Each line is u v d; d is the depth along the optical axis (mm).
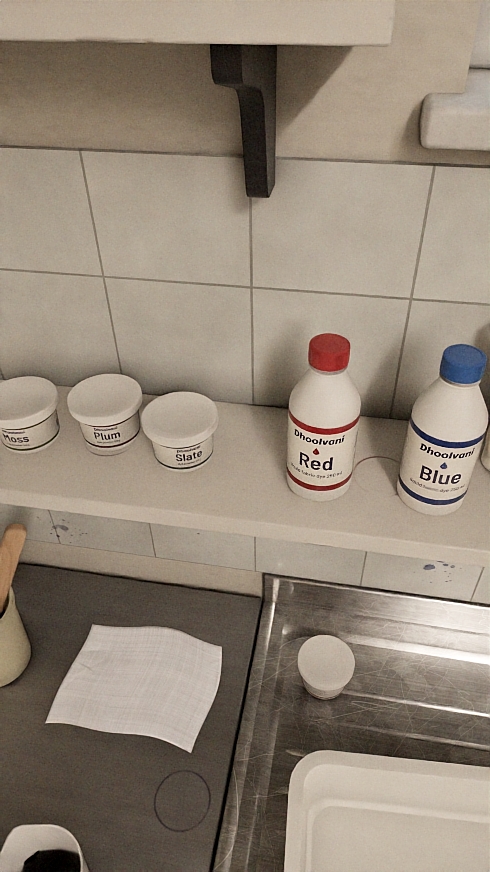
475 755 767
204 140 523
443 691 829
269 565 880
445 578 829
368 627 895
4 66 513
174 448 583
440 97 459
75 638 889
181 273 599
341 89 480
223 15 309
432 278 557
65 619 913
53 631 898
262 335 629
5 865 603
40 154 546
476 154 493
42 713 809
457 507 562
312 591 892
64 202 572
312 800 714
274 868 682
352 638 886
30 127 542
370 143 501
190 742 778
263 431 655
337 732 791
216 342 644
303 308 600
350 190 519
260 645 875
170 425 586
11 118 540
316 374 505
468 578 820
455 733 788
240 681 837
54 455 632
